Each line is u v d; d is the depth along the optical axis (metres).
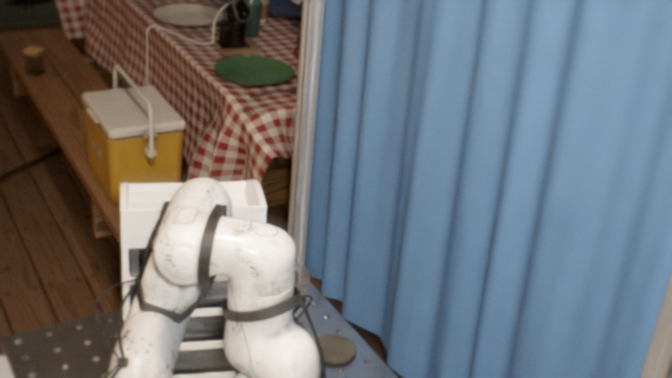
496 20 1.271
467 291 1.452
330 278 1.820
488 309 1.392
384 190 1.619
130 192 1.501
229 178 2.877
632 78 1.083
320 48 1.676
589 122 1.146
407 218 1.530
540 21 1.192
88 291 3.141
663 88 1.043
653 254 1.084
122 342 1.167
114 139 2.683
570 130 1.171
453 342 1.501
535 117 1.241
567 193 1.199
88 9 4.021
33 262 3.273
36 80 3.610
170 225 1.054
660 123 1.054
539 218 1.260
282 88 2.911
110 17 3.815
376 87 1.561
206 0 3.679
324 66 1.708
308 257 1.894
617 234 1.146
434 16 1.380
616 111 1.111
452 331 1.494
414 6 1.445
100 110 2.776
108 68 3.854
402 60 1.502
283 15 3.515
